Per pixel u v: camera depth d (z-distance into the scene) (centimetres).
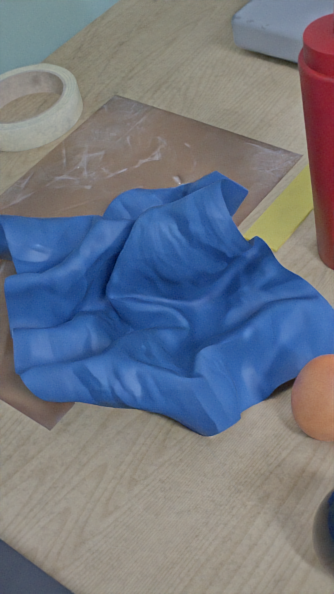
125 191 71.7
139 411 57.0
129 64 84.1
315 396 49.5
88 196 72.1
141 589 48.7
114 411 57.3
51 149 77.3
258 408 55.4
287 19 76.3
